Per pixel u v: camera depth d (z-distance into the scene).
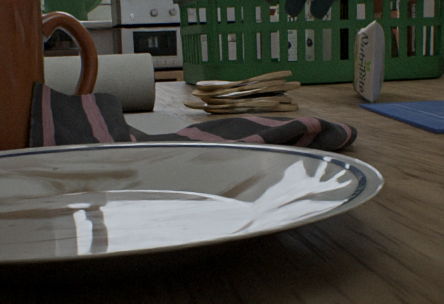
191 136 0.450
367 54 0.724
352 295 0.197
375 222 0.274
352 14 1.094
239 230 0.247
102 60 0.747
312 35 1.144
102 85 0.738
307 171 0.291
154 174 0.331
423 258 0.228
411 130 0.536
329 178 0.273
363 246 0.243
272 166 0.310
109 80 0.738
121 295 0.204
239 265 0.227
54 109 0.419
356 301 0.193
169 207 0.286
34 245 0.238
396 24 1.111
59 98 0.425
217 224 0.256
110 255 0.169
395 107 0.678
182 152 0.347
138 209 0.284
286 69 1.087
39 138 0.402
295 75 1.091
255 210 0.274
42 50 0.414
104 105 0.441
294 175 0.292
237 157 0.330
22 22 0.392
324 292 0.200
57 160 0.343
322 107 0.741
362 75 0.734
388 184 0.343
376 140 0.491
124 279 0.218
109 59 0.749
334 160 0.293
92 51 0.442
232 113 0.713
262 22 1.068
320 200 0.241
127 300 0.200
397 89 0.955
